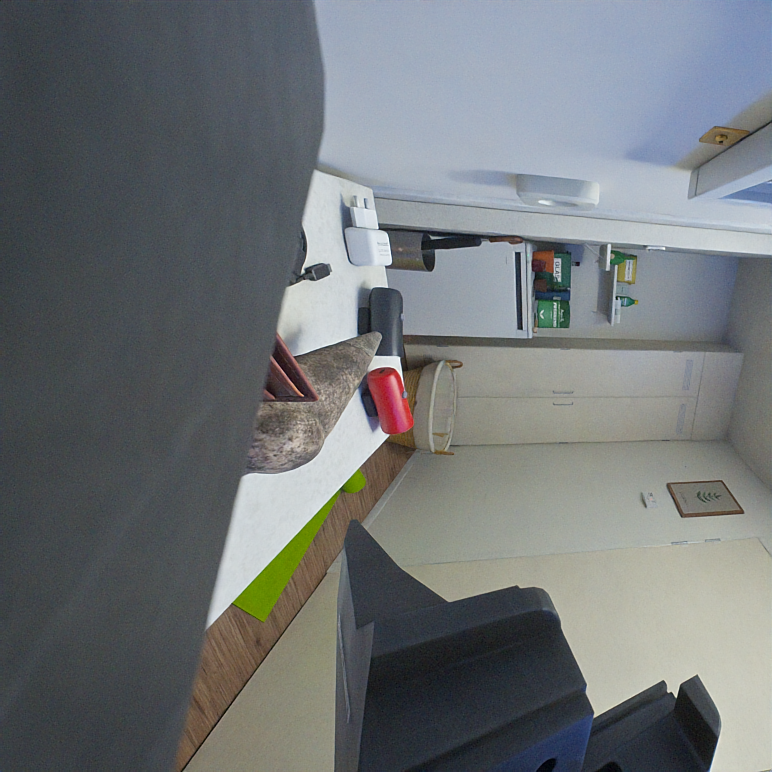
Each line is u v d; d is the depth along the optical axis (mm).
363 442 380
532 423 2494
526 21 101
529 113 169
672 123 169
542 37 108
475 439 2466
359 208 338
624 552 1680
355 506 1679
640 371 2485
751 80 124
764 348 2315
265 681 1100
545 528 1794
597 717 65
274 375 135
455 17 102
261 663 1153
